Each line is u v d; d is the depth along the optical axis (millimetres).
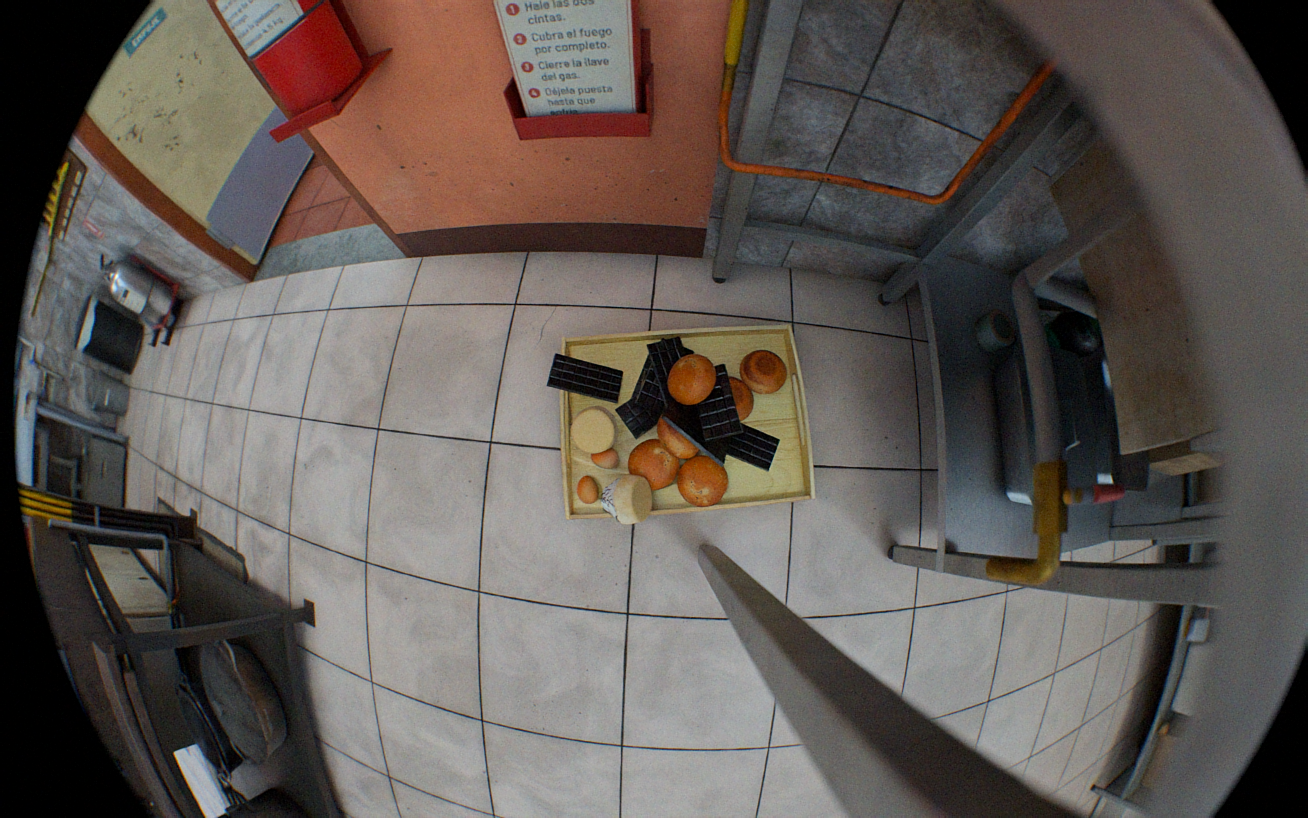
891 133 505
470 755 658
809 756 134
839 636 768
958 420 661
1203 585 120
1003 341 647
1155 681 661
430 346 874
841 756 109
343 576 736
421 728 662
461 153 591
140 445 709
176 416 770
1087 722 663
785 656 198
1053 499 234
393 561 758
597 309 908
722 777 681
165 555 477
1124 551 815
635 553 796
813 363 901
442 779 628
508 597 761
